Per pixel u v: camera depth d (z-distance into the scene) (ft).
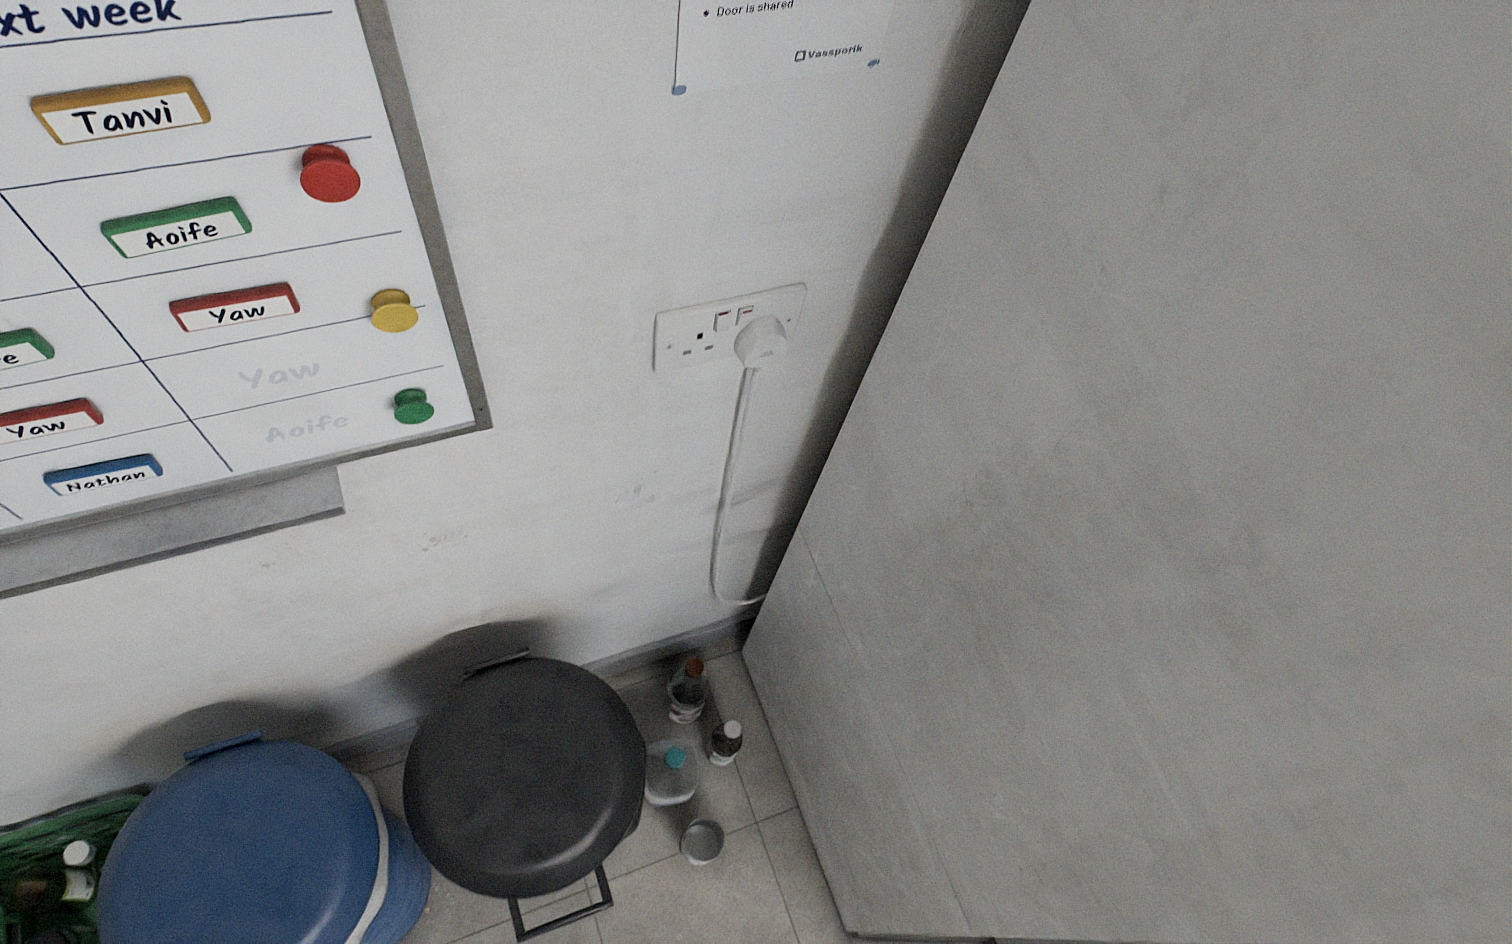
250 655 3.605
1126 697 2.036
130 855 3.350
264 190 1.685
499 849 3.537
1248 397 1.494
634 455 3.266
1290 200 1.328
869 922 4.654
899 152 2.300
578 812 3.640
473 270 2.120
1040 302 1.949
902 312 2.552
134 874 3.322
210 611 3.152
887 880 4.156
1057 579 2.172
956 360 2.344
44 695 3.265
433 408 2.399
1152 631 1.888
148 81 1.432
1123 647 1.997
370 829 3.581
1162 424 1.699
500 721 3.754
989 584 2.497
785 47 1.863
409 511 3.032
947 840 3.311
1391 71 1.147
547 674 3.889
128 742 3.959
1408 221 1.177
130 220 1.619
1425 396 1.216
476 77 1.672
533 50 1.665
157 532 2.391
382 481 2.802
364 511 2.925
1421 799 1.387
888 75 2.047
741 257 2.450
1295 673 1.556
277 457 2.440
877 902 4.412
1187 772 1.903
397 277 2.007
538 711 3.795
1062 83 1.709
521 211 2.009
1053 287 1.894
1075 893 2.503
